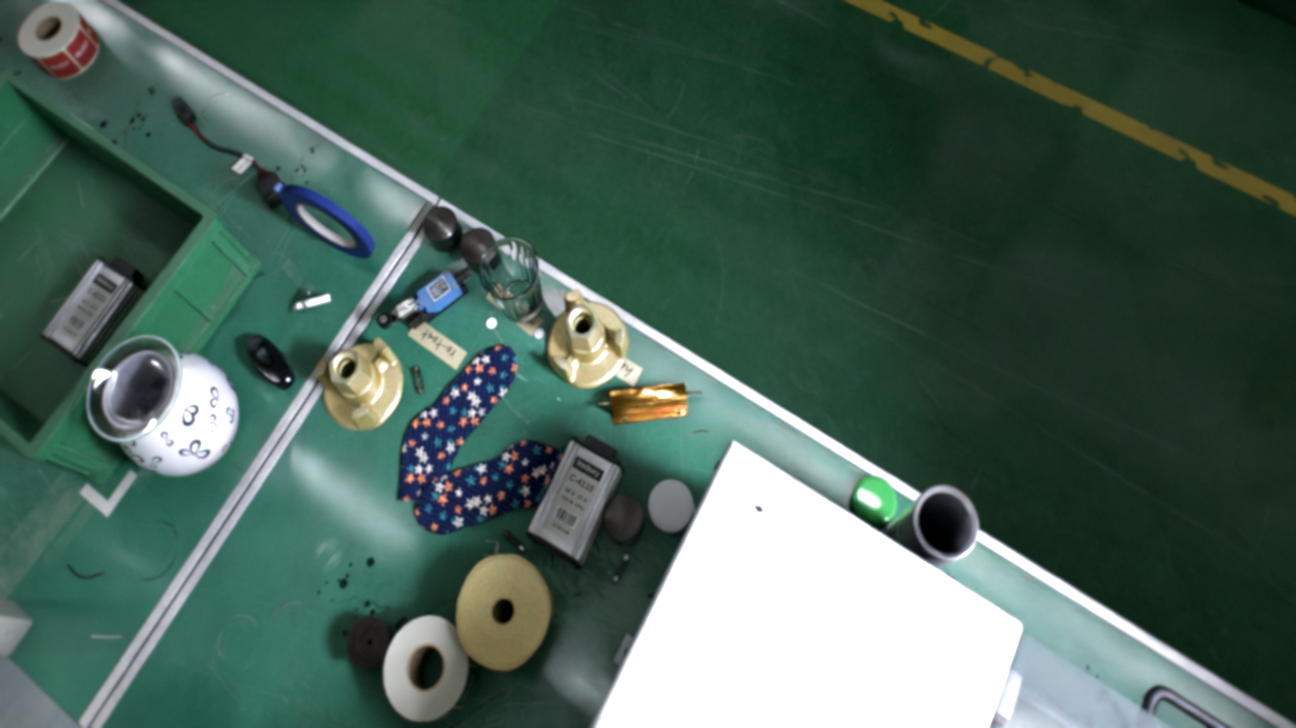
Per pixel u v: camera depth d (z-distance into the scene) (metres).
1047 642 0.817
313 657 0.849
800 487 0.670
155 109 1.117
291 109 1.103
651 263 1.892
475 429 0.929
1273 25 2.043
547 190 1.976
